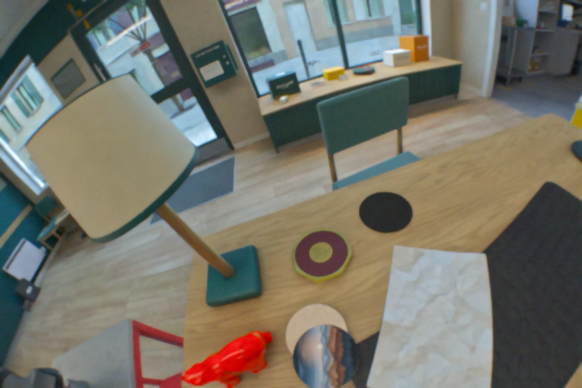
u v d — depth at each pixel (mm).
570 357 93
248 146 2496
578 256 152
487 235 252
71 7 985
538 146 314
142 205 142
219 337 280
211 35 1629
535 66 1795
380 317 238
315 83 1937
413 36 1740
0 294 1351
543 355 115
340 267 302
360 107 669
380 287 267
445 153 405
